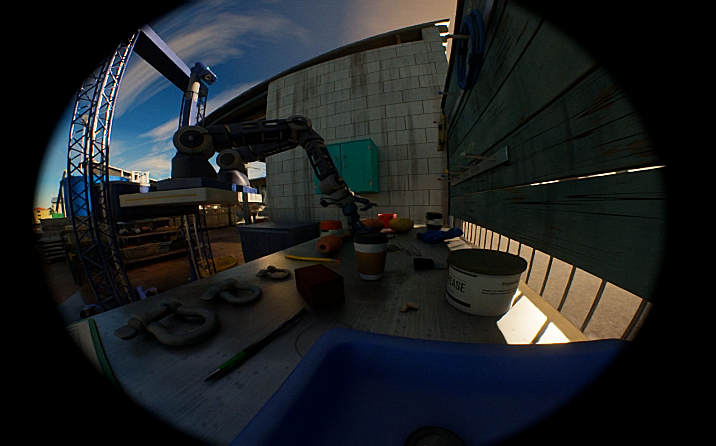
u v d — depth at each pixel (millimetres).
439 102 1570
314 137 601
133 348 111
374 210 1990
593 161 135
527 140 263
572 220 176
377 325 193
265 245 1754
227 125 484
